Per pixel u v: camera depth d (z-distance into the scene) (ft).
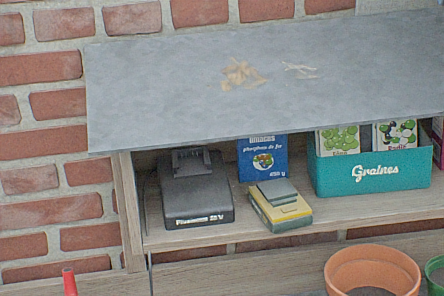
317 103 4.502
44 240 5.689
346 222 4.904
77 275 5.669
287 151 5.193
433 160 5.348
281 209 4.813
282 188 4.934
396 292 5.476
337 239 6.005
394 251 5.437
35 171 5.432
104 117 4.476
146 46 4.997
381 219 4.925
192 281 5.749
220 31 5.096
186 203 4.904
